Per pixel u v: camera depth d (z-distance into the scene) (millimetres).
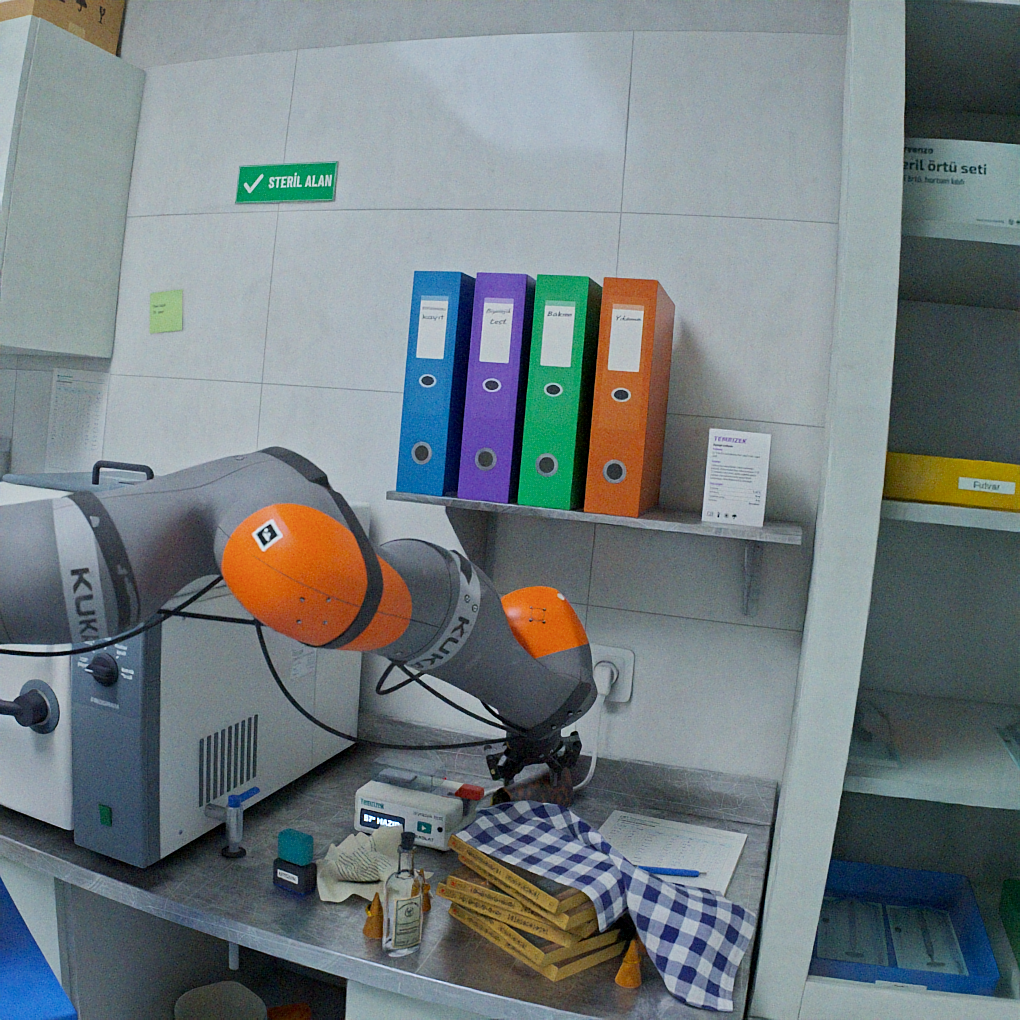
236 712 1221
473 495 1287
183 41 1685
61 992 799
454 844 1056
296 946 967
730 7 1387
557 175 1480
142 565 833
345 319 1596
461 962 960
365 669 1606
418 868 1179
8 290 1468
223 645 1181
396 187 1561
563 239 1481
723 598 1426
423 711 1577
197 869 1101
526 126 1492
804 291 1375
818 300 1369
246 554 861
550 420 1252
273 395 1641
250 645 1243
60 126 1522
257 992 1579
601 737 1489
